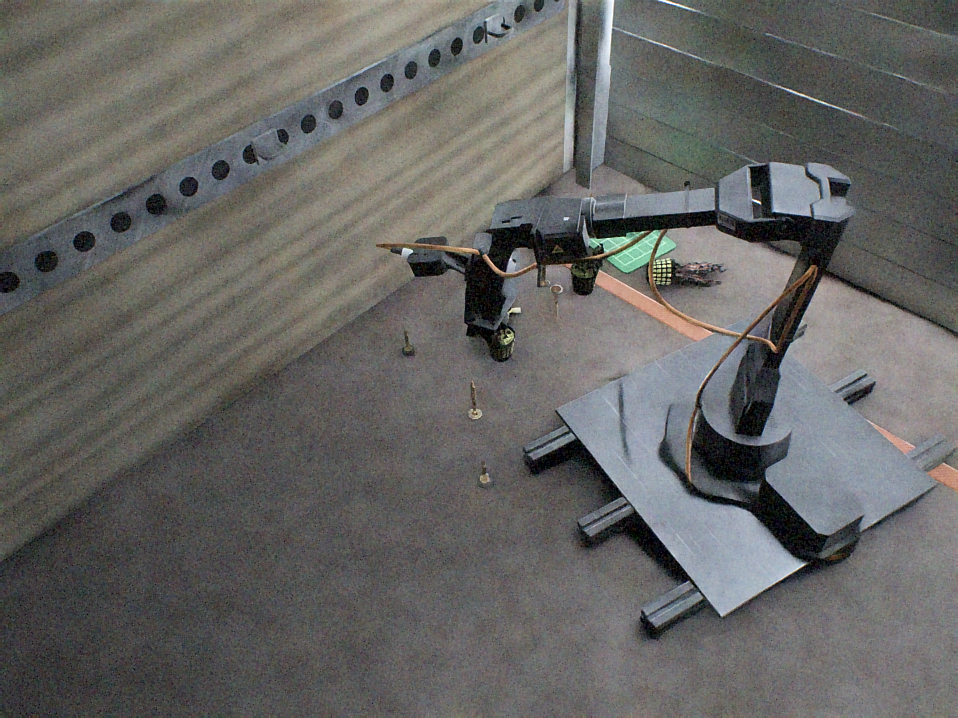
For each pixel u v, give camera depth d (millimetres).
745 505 1076
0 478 1053
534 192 1627
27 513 1113
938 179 1182
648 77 1462
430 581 1067
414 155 1315
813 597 1022
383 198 1313
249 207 1125
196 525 1146
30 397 1024
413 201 1371
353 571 1083
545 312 1402
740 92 1341
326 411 1277
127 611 1062
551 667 980
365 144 1224
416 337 1378
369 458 1210
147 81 927
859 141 1238
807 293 894
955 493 1113
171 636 1035
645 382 1234
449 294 1448
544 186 1642
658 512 1078
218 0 940
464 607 1039
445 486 1168
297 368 1344
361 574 1080
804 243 812
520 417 1247
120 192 969
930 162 1177
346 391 1303
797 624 1000
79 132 900
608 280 1448
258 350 1281
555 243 881
